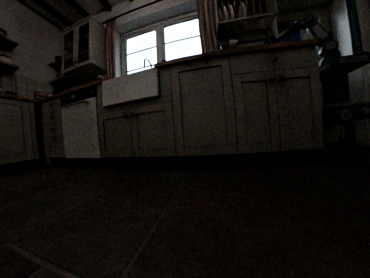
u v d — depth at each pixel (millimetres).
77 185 686
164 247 267
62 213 404
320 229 258
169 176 816
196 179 725
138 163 1061
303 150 770
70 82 1827
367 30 985
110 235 304
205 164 932
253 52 756
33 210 412
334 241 221
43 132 1326
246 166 866
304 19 902
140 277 198
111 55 1606
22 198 510
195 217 376
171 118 908
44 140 1329
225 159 897
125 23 1626
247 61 766
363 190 380
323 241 226
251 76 768
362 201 323
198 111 869
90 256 238
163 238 295
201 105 862
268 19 1106
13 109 1052
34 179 815
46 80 1711
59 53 1883
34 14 1500
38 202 475
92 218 377
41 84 1640
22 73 1421
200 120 870
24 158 1118
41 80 1644
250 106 790
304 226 277
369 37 986
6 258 216
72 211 414
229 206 419
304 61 685
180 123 895
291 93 724
